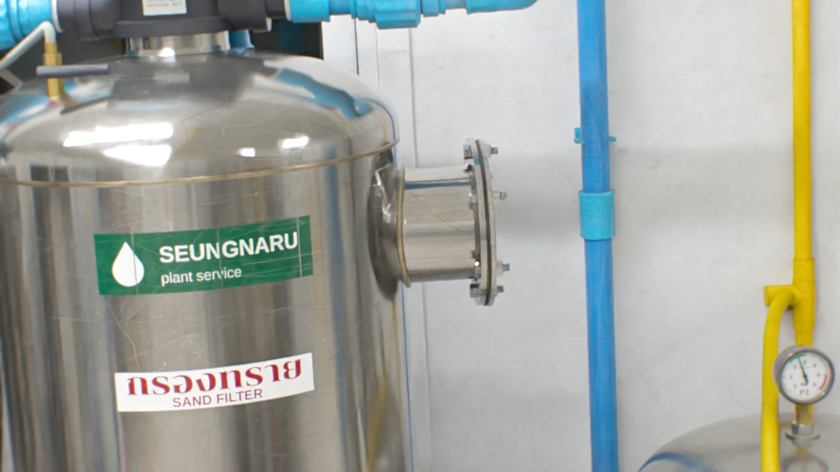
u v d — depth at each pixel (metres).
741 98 1.936
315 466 1.327
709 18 1.917
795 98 1.915
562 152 1.949
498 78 1.932
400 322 1.413
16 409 1.343
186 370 1.274
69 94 1.303
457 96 1.936
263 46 1.941
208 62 1.342
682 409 2.014
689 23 1.918
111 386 1.282
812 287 1.955
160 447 1.287
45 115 1.285
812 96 1.935
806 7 1.890
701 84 1.933
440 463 2.029
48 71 1.288
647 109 1.939
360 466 1.362
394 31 1.915
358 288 1.340
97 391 1.287
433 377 2.006
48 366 1.303
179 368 1.274
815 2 1.913
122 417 1.286
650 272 1.979
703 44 1.923
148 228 1.251
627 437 2.022
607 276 1.909
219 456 1.292
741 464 1.598
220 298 1.268
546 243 1.972
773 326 1.842
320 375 1.319
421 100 1.937
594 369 1.933
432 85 1.933
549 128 1.944
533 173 1.955
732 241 1.971
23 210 1.283
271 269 1.279
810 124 1.921
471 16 1.917
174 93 1.280
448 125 1.943
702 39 1.922
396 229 1.400
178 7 1.360
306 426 1.317
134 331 1.269
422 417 2.011
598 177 1.883
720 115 1.940
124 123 1.254
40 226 1.276
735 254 1.974
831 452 1.601
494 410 2.015
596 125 1.870
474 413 2.016
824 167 1.952
